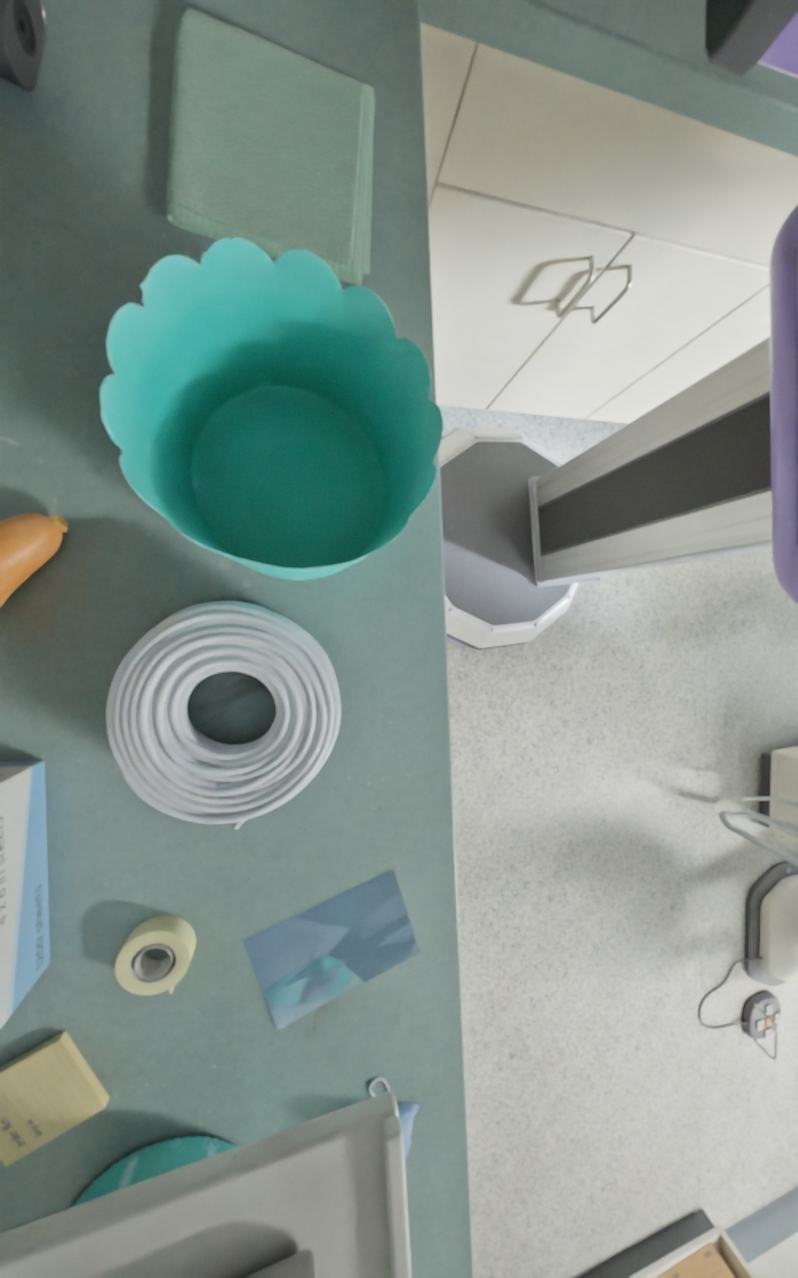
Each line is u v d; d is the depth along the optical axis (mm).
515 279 732
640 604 1519
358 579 381
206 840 361
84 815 334
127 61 306
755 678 1707
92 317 311
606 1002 1615
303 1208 164
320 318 278
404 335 376
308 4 335
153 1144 364
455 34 405
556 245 668
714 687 1649
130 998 354
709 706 1649
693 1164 1821
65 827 331
